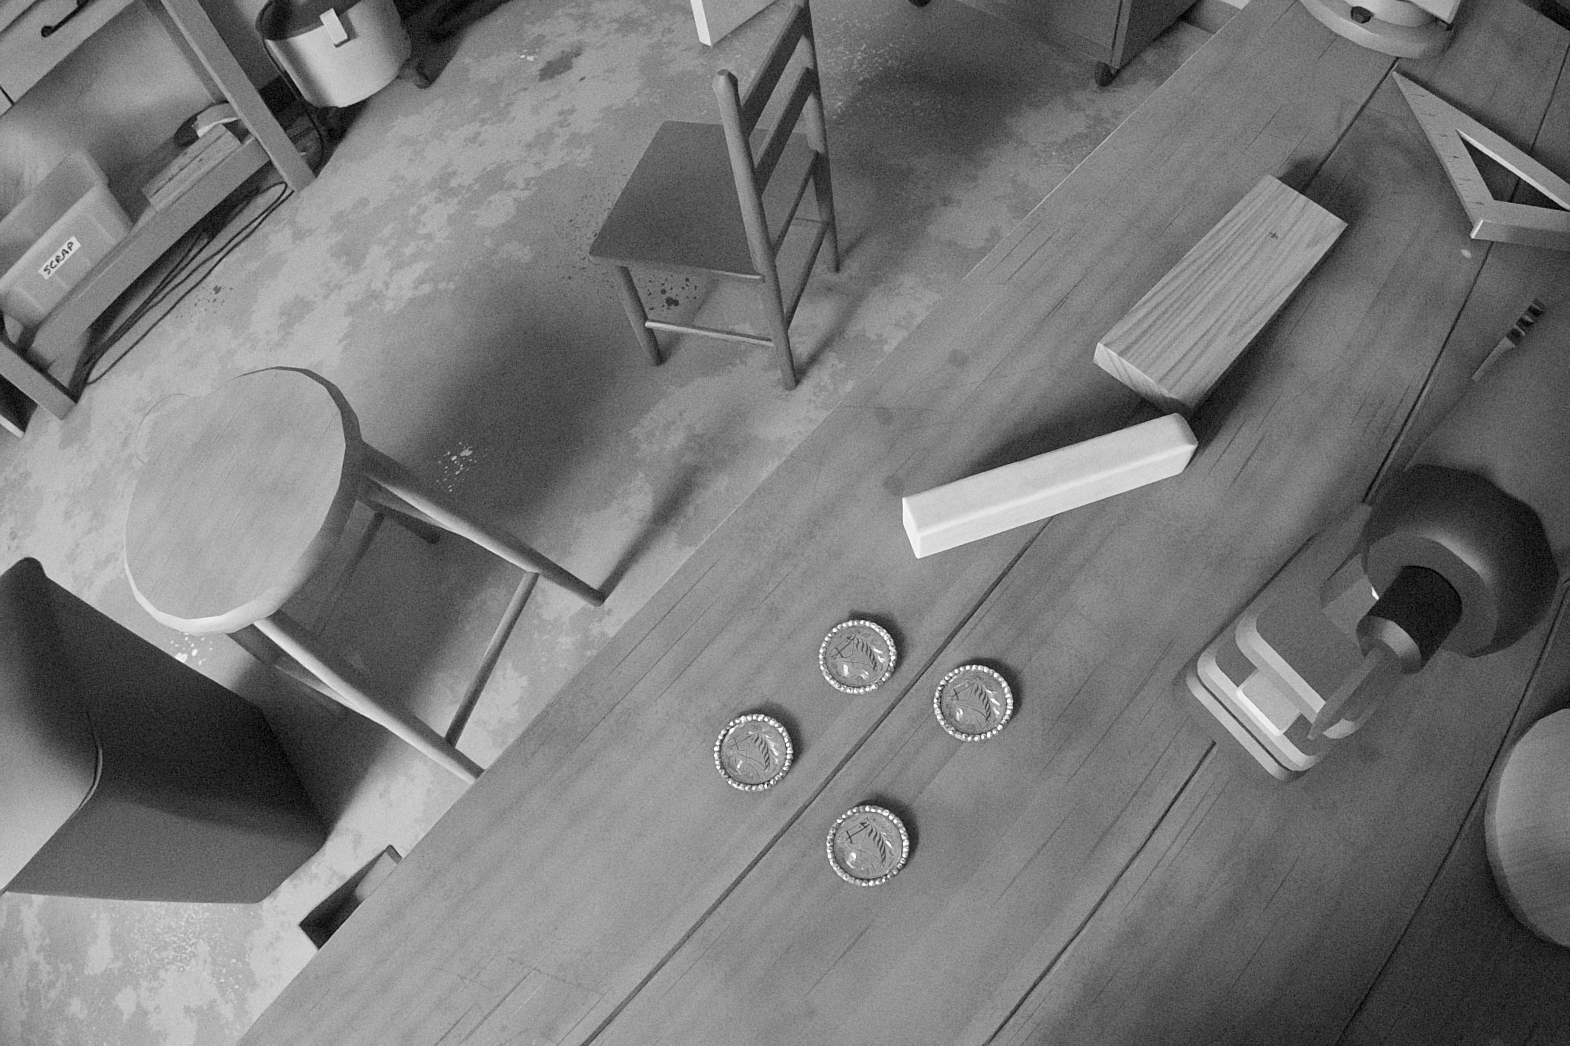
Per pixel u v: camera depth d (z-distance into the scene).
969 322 0.519
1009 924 0.379
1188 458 0.451
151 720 0.999
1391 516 0.220
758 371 1.611
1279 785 0.380
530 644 1.424
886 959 0.378
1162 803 0.395
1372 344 0.492
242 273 1.894
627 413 1.598
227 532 0.839
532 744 0.434
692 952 0.385
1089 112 1.848
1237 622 0.383
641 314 1.501
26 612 0.874
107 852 0.885
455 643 1.436
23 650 0.842
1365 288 0.510
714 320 1.671
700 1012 0.373
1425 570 0.214
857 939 0.383
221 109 1.890
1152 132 0.580
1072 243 0.540
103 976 1.211
